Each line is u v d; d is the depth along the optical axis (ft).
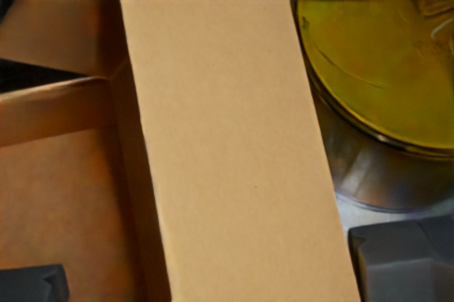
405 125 1.010
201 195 0.376
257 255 0.384
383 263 0.394
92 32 0.559
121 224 0.712
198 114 0.388
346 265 0.414
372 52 1.031
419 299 0.397
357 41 1.035
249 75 0.415
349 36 1.036
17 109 0.660
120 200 0.716
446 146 1.001
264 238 0.389
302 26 1.035
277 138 0.413
